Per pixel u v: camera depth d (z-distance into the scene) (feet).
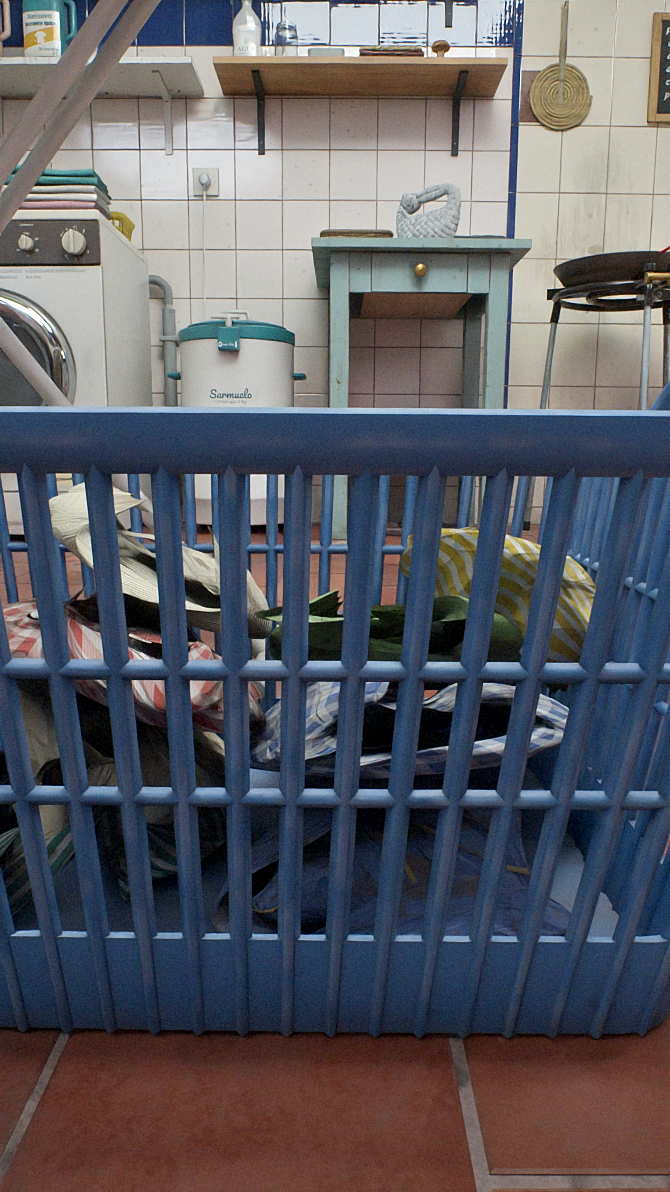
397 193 8.349
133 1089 1.049
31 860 1.036
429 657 1.553
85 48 2.566
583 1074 1.077
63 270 6.629
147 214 8.405
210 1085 1.057
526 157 8.273
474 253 6.907
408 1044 1.133
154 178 8.337
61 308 6.686
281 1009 1.124
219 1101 1.031
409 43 8.079
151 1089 1.049
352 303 8.346
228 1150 0.957
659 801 1.008
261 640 3.037
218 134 8.252
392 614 1.956
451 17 8.005
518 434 0.845
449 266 6.922
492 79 7.766
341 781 1.002
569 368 8.670
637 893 1.053
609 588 0.914
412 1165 0.938
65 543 1.424
